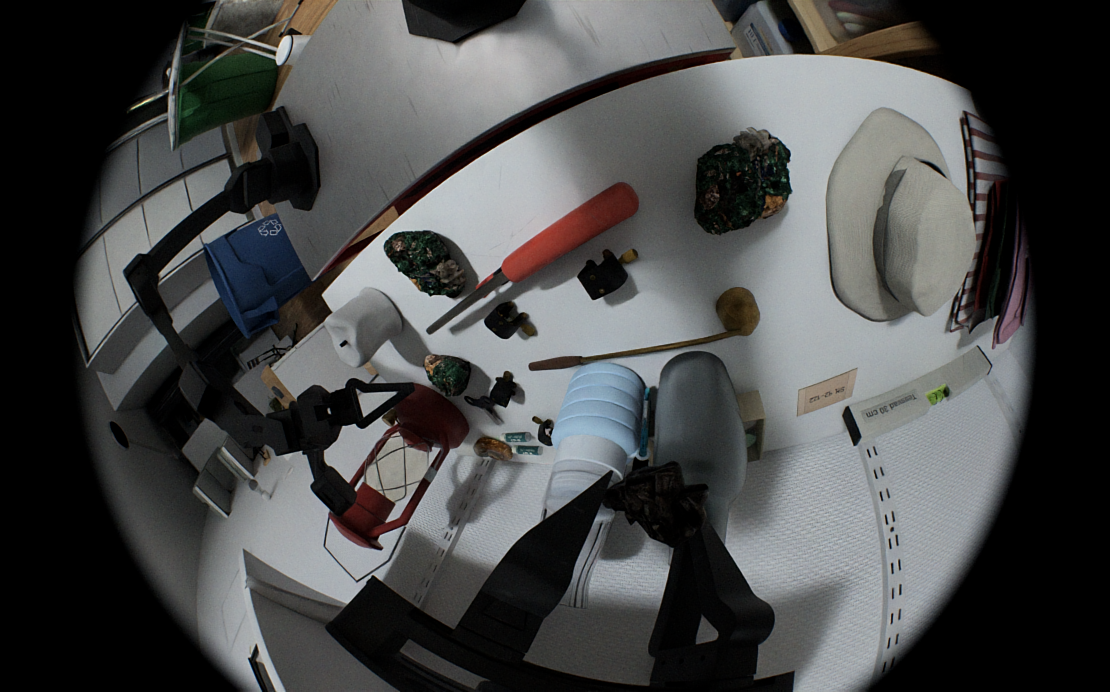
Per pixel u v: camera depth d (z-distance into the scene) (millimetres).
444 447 336
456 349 303
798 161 107
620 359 243
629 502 93
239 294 738
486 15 168
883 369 148
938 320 87
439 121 275
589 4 149
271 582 111
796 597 108
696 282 181
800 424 224
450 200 196
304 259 533
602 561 259
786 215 130
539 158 161
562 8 158
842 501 156
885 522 89
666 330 212
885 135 53
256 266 815
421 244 192
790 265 147
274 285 949
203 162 708
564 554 66
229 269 669
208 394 124
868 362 154
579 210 152
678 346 184
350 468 640
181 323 916
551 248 168
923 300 65
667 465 95
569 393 236
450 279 215
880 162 66
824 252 130
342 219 417
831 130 82
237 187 226
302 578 289
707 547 74
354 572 313
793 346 180
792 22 151
